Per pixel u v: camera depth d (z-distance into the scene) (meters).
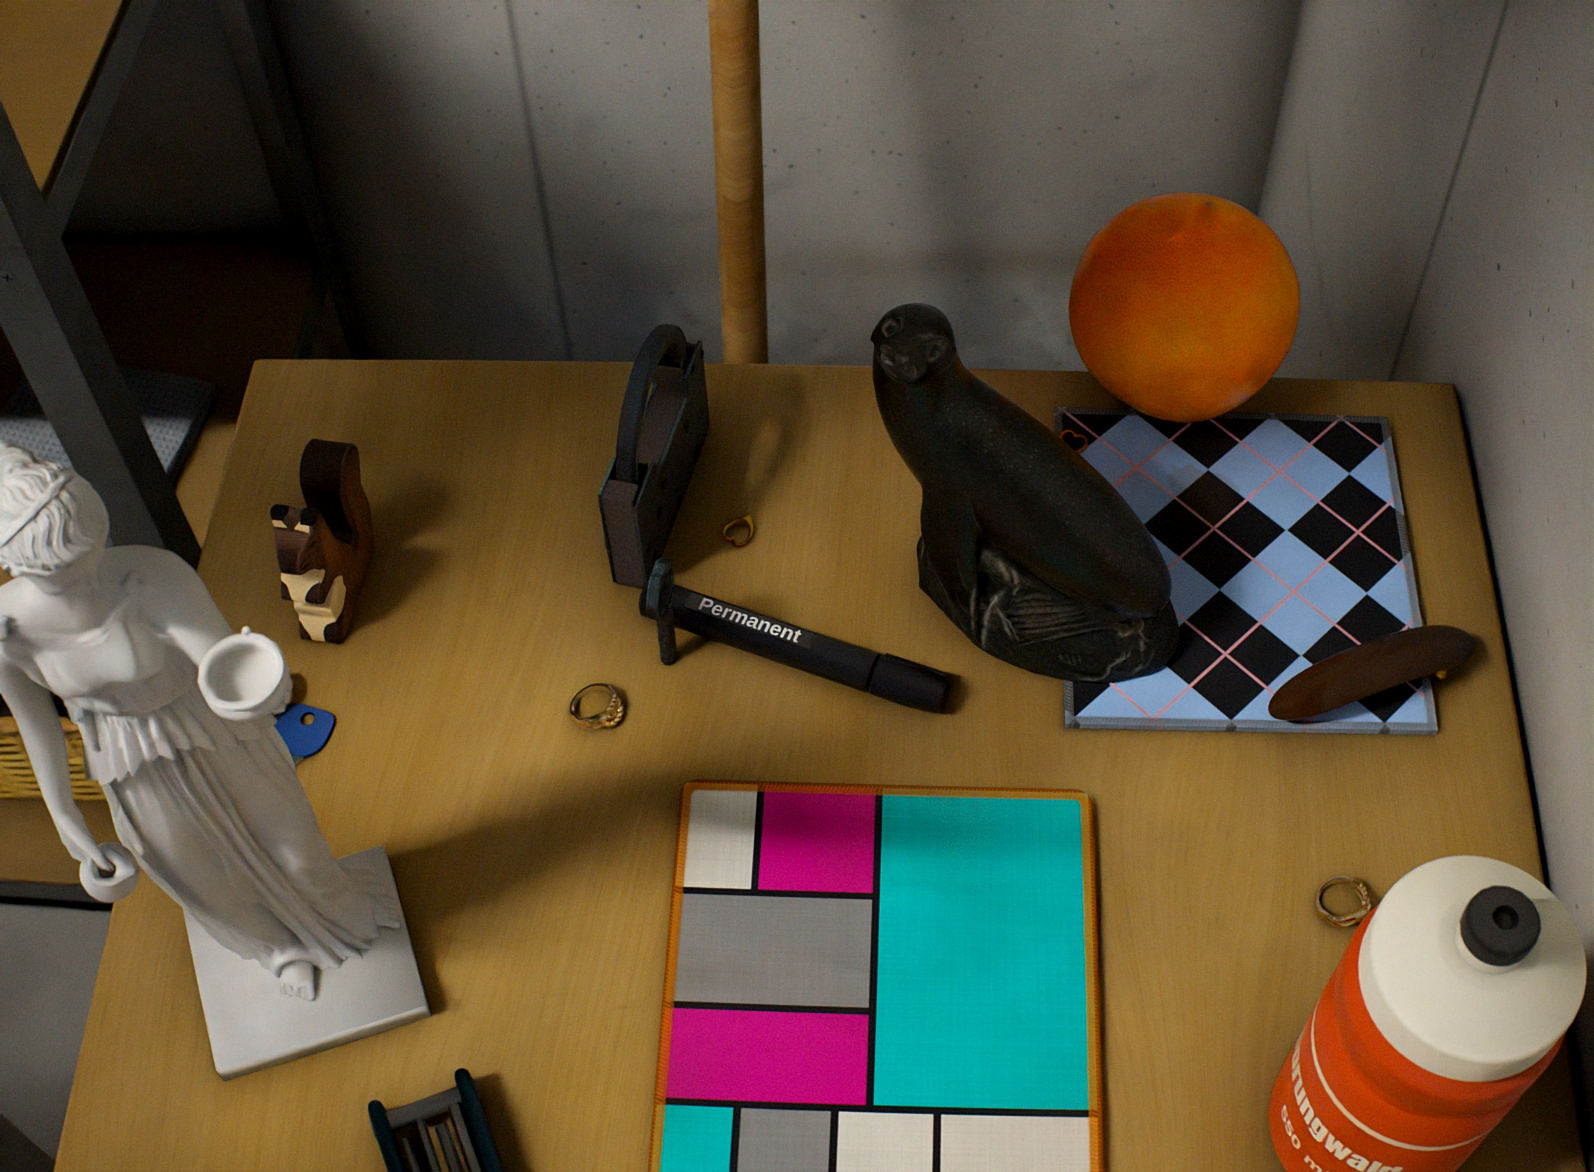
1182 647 0.794
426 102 1.354
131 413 1.071
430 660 0.804
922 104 1.339
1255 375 0.812
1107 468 0.848
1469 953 0.534
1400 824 0.748
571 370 0.893
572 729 0.783
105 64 1.013
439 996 0.717
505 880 0.745
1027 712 0.783
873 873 0.739
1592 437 0.705
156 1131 0.687
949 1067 0.694
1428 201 0.939
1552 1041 0.534
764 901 0.734
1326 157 1.174
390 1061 0.703
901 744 0.776
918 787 0.760
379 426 0.877
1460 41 0.877
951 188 1.405
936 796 0.758
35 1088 1.603
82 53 1.012
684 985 0.715
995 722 0.781
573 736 0.781
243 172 1.416
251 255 1.445
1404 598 0.805
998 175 1.391
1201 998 0.710
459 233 1.465
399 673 0.800
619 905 0.738
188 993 0.719
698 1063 0.697
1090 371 0.842
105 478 1.077
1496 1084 0.549
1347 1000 0.570
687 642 0.806
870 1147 0.677
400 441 0.872
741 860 0.744
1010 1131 0.679
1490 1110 0.562
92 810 1.603
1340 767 0.764
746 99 1.127
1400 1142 0.588
